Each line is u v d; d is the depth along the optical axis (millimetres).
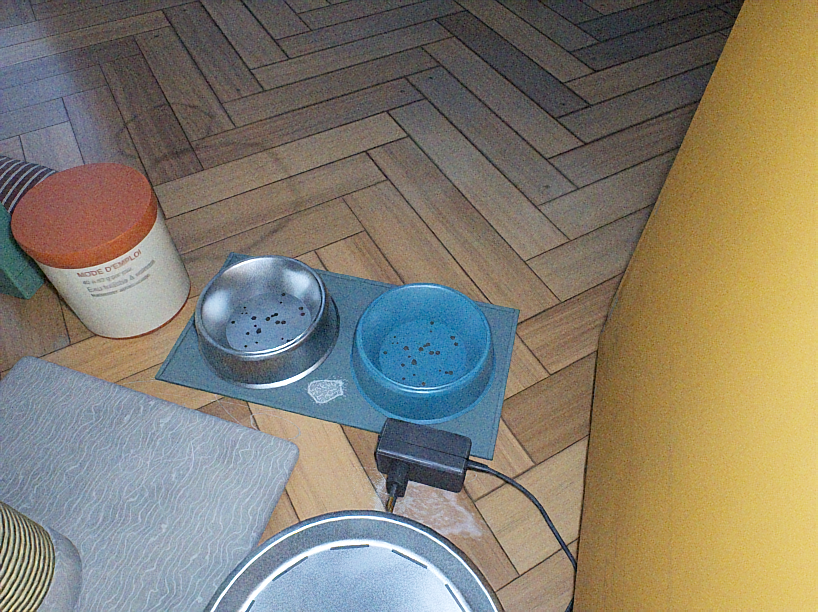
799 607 136
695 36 931
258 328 564
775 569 150
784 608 142
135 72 859
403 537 355
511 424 512
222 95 822
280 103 811
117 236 476
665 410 274
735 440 191
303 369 535
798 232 179
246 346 551
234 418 513
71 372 516
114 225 483
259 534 439
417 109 803
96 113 795
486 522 460
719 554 184
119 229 481
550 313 587
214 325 544
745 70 265
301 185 705
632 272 424
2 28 940
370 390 510
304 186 704
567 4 995
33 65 871
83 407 493
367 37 923
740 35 284
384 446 452
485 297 600
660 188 704
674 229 331
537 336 570
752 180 227
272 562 347
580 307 592
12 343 562
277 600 338
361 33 931
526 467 488
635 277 410
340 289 603
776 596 147
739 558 171
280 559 349
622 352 398
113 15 967
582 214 676
